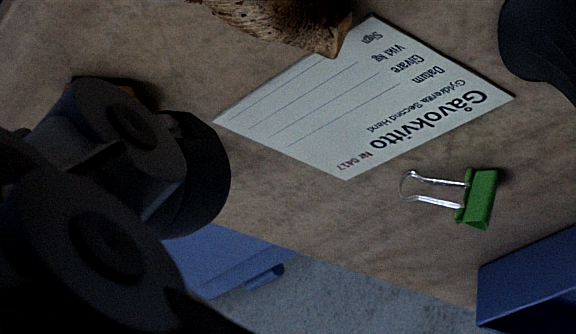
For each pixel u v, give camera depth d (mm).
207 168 130
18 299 56
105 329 62
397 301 940
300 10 302
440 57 344
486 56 343
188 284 960
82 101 111
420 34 335
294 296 1121
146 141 115
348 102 378
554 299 540
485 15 321
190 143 128
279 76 367
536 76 326
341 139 406
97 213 70
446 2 317
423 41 339
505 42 323
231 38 350
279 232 505
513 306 479
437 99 370
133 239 71
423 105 375
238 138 417
